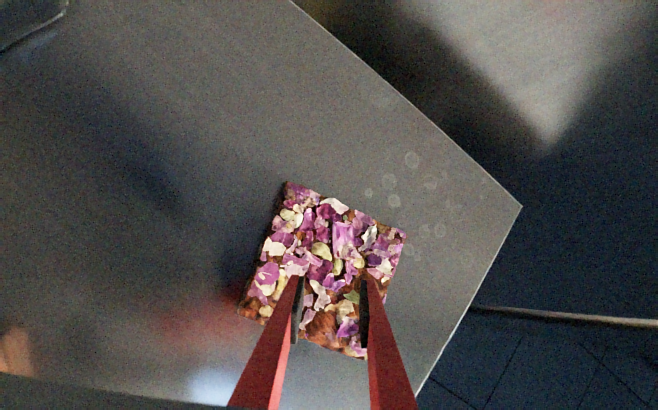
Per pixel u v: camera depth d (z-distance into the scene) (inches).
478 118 10.76
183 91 8.56
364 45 10.88
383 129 9.81
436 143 10.19
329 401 9.07
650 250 10.78
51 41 7.81
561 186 10.97
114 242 8.02
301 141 9.23
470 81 9.90
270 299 8.58
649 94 7.38
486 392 49.49
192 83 8.63
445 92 10.67
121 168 8.13
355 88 9.67
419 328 9.78
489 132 10.94
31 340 7.42
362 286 7.58
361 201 9.55
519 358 51.14
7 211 7.43
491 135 10.99
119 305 7.97
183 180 8.48
